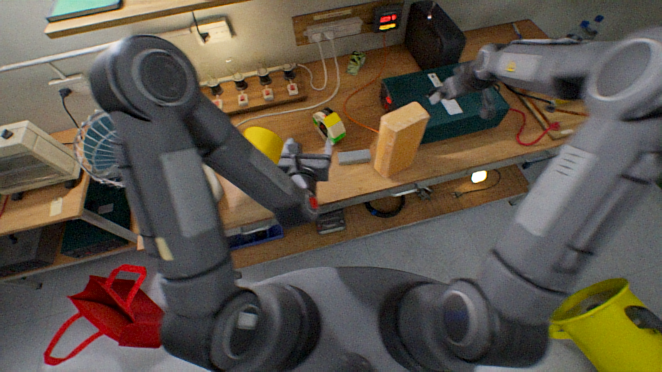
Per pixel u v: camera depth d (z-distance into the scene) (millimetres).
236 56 1147
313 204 526
